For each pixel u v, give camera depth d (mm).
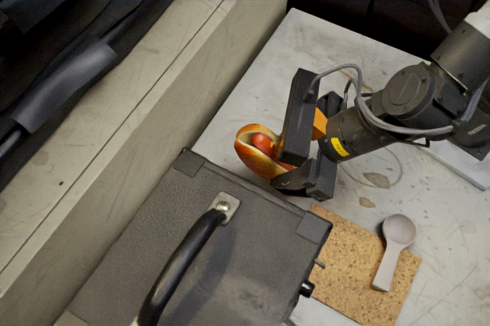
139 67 665
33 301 575
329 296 680
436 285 695
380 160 795
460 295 688
